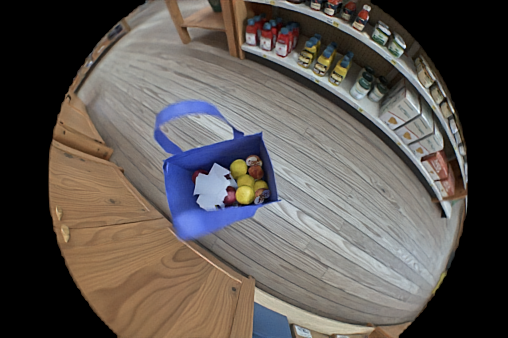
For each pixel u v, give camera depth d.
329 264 0.684
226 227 0.715
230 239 0.706
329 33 0.639
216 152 0.527
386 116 0.605
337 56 0.724
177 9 0.539
